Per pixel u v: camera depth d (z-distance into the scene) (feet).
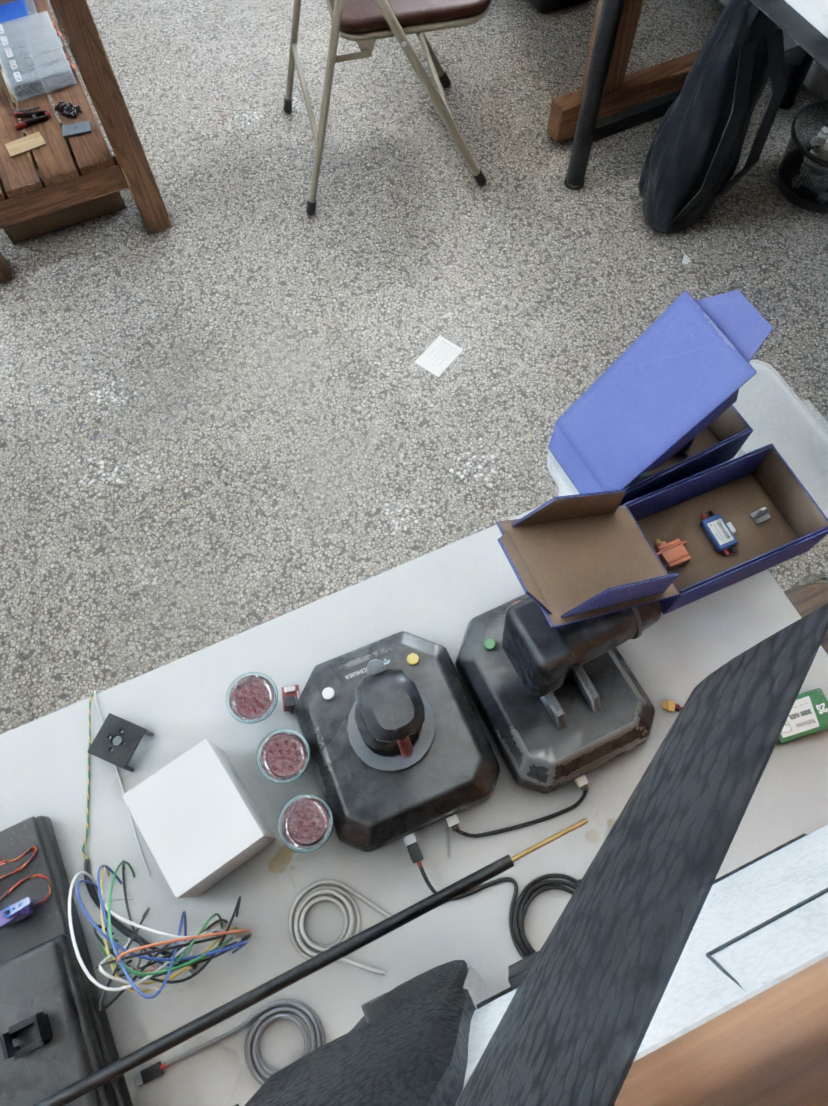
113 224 6.777
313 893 2.288
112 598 5.333
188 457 5.793
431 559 2.756
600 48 5.732
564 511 1.985
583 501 1.979
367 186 6.939
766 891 1.107
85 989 2.149
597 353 6.154
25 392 6.050
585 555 2.001
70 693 5.062
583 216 6.764
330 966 2.232
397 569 2.741
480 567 2.741
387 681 1.793
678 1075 1.455
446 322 6.296
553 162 7.042
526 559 1.884
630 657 2.601
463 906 2.293
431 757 2.312
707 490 2.397
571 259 6.562
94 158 6.048
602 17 5.550
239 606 5.301
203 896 2.311
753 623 2.646
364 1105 0.889
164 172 7.036
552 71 7.560
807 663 0.215
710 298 2.011
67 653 5.174
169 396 6.022
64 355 6.195
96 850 2.367
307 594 5.332
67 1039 1.978
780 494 2.343
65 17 5.045
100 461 5.786
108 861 2.353
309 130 7.247
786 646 0.242
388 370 6.104
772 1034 1.429
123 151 5.981
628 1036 0.209
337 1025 2.171
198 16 7.965
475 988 1.829
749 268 6.502
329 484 5.687
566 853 2.351
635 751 2.474
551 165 7.027
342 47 7.739
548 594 1.852
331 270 6.536
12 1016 2.000
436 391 6.018
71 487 5.697
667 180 6.150
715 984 0.899
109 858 2.357
